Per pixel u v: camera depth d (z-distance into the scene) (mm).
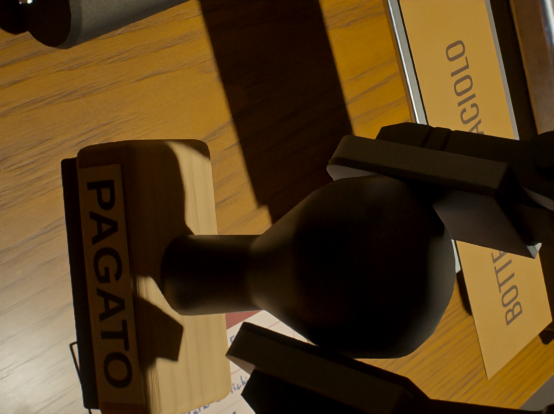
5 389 327
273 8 415
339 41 443
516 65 460
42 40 324
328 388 159
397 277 161
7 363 328
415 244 164
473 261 385
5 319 328
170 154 195
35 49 336
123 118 362
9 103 329
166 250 191
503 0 452
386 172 179
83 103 350
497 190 166
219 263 184
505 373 534
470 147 178
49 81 340
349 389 157
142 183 188
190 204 199
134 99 365
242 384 400
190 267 186
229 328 395
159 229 190
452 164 173
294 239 167
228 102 397
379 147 183
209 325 200
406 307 163
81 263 195
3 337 327
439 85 370
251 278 179
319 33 434
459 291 505
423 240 166
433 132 184
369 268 160
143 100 368
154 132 372
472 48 385
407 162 178
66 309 344
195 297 187
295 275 165
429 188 175
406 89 360
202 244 189
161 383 186
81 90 349
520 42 442
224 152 396
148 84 370
